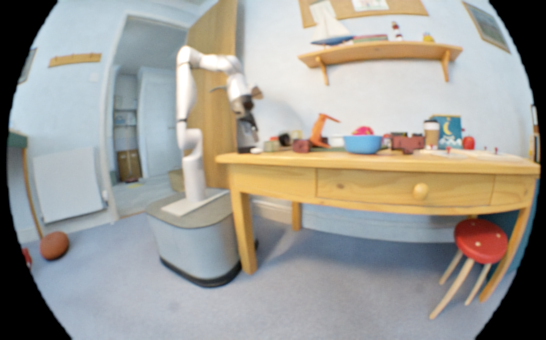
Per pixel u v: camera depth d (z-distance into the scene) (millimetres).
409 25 482
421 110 575
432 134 381
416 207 268
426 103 551
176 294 447
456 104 438
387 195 308
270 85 1050
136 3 742
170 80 3075
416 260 495
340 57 710
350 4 630
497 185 112
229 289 526
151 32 1510
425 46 396
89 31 444
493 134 281
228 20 980
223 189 937
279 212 1125
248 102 519
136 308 298
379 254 635
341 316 358
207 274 517
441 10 287
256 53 1076
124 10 670
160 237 556
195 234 494
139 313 282
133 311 276
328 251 750
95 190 768
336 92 822
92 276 312
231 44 983
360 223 820
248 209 607
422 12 383
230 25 971
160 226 537
